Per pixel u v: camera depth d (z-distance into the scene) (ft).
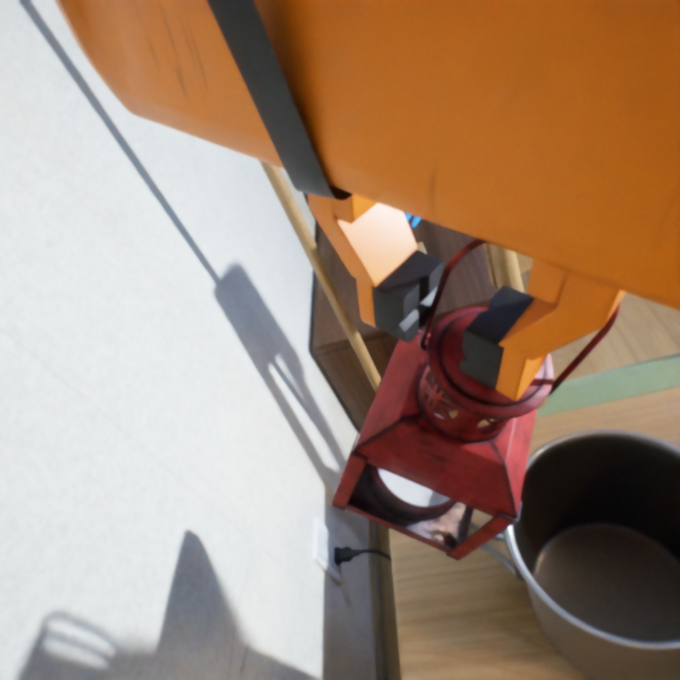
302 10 0.226
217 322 2.165
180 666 1.396
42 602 1.054
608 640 0.631
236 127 0.315
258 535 2.016
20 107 1.374
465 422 0.429
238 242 2.640
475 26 0.180
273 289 2.973
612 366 3.959
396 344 0.552
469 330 0.338
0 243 1.193
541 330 0.287
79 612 1.133
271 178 1.829
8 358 1.131
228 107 0.308
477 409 0.392
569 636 0.761
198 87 0.316
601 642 0.685
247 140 0.318
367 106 0.235
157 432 1.572
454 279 3.235
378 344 3.250
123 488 1.367
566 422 1.252
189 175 2.285
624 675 0.775
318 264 2.107
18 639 0.986
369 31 0.210
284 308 3.075
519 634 0.973
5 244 1.206
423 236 3.718
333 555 2.693
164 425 1.616
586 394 2.243
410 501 0.616
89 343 1.389
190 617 1.491
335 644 2.466
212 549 1.688
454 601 1.056
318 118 0.262
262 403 2.391
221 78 0.295
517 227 0.222
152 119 0.390
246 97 0.291
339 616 2.612
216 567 1.683
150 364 1.630
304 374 3.108
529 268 2.015
